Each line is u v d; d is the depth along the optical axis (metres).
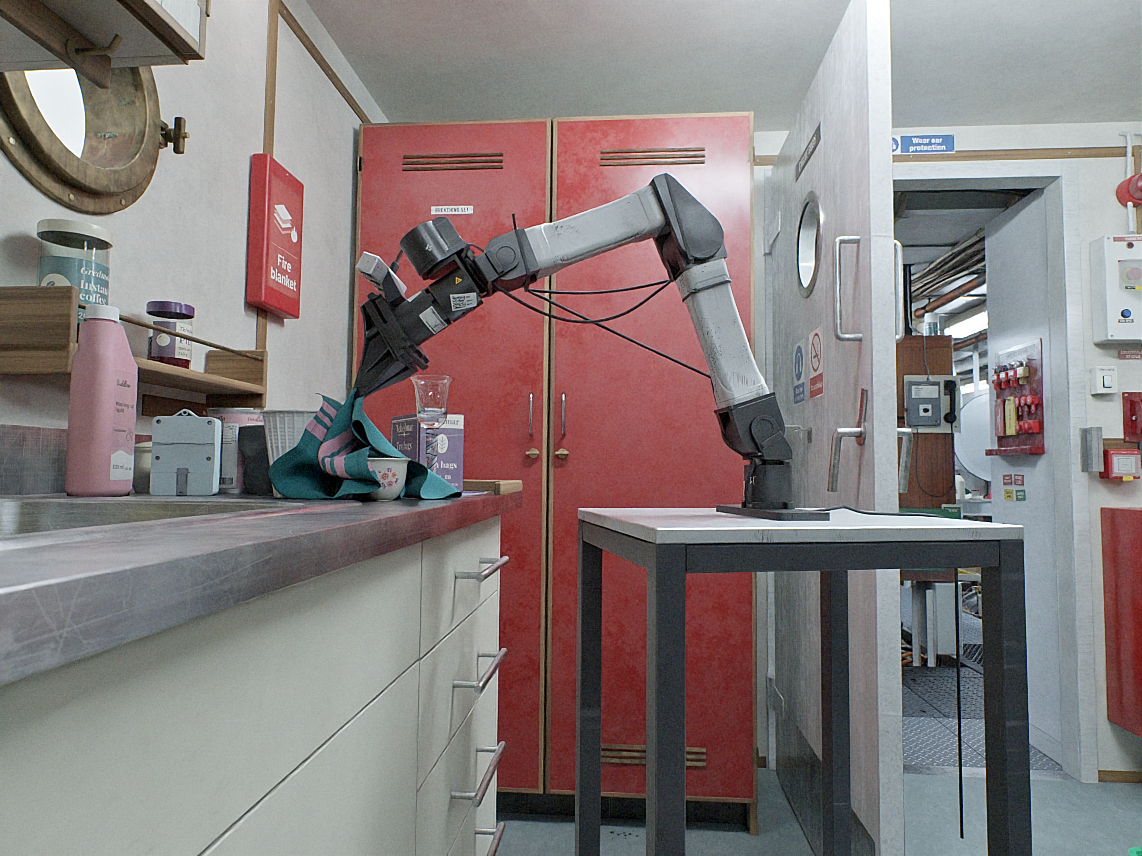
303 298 1.761
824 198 1.704
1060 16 1.796
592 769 1.049
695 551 0.736
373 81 2.131
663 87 2.148
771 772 2.264
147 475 1.031
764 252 2.362
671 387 1.941
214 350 1.351
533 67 2.048
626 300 1.965
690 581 1.905
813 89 1.810
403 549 0.748
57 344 0.873
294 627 0.504
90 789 0.313
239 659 0.433
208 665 0.401
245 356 1.282
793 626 2.002
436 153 2.035
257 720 0.454
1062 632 2.308
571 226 0.926
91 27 0.688
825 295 1.692
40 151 0.943
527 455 1.961
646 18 1.821
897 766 1.312
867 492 1.388
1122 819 1.974
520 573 1.943
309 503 0.734
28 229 0.953
